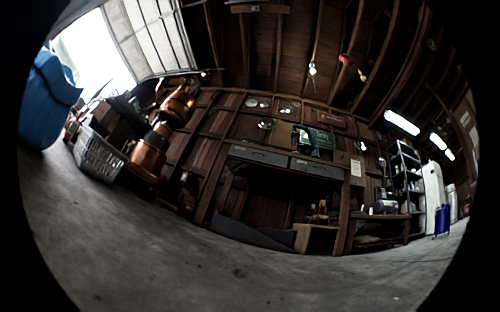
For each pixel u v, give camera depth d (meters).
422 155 1.593
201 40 2.292
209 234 0.849
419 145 1.747
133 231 0.302
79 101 0.865
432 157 1.402
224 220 1.025
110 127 1.029
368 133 2.093
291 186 1.544
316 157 1.319
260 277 0.344
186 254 0.364
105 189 0.463
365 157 1.853
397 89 1.116
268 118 2.244
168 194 1.790
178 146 2.222
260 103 2.582
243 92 2.744
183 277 0.211
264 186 1.790
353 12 1.002
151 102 3.016
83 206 0.169
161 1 0.952
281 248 0.872
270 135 2.190
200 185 1.849
